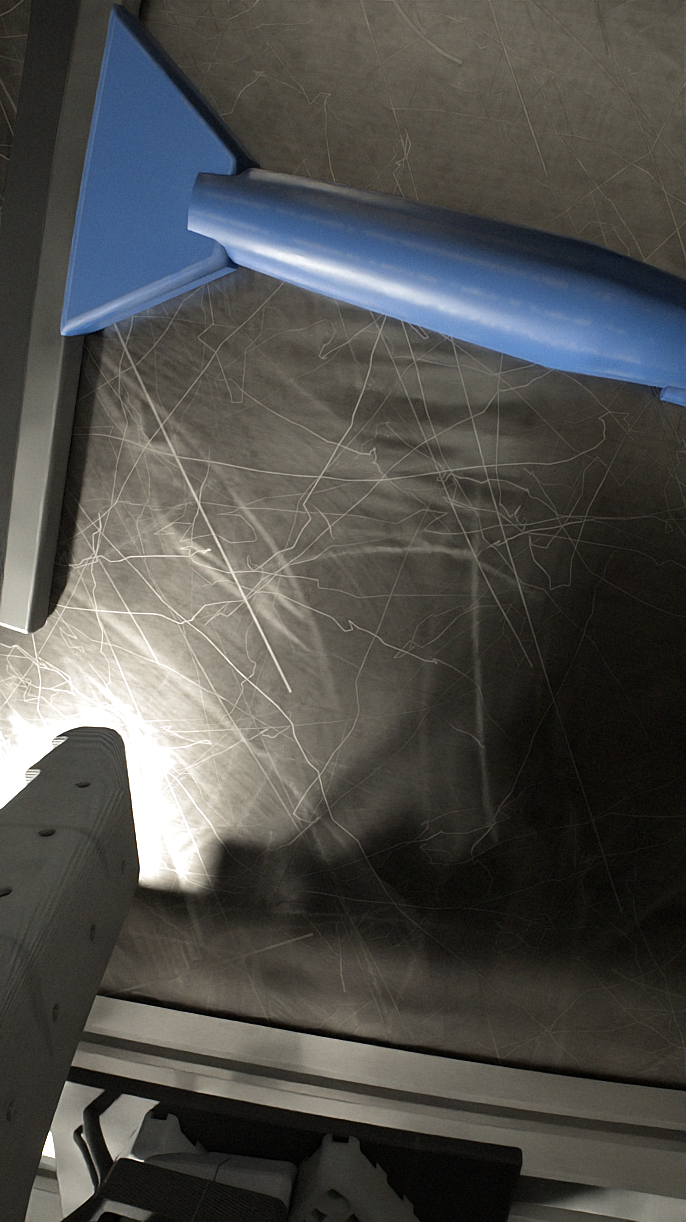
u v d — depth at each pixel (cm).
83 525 23.3
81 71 18.2
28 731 26.0
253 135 19.2
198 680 24.4
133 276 19.4
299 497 22.0
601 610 21.7
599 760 23.2
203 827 26.2
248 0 18.2
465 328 18.2
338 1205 22.4
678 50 17.2
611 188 18.4
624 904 24.7
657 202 18.3
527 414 20.4
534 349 18.1
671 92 17.5
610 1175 23.5
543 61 17.7
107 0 17.6
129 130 18.3
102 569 23.6
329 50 18.3
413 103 18.4
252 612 23.4
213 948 27.8
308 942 27.1
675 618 21.5
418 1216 24.1
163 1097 24.1
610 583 21.5
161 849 26.8
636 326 17.1
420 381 20.5
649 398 19.8
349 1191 21.9
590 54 17.5
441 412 20.7
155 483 22.5
